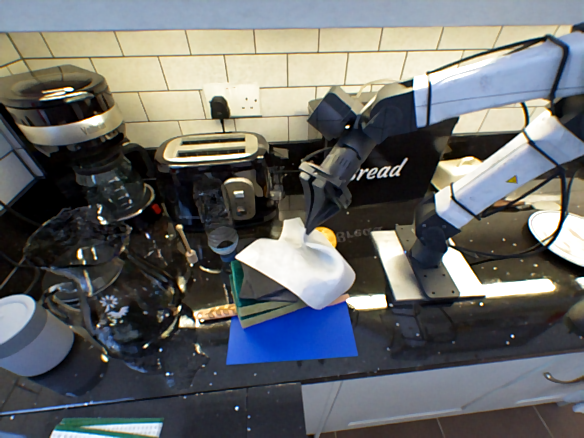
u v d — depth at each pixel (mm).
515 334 486
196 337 480
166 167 551
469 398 855
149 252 622
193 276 574
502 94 336
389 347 468
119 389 420
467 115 809
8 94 446
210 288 553
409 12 344
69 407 404
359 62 678
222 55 638
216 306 523
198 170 554
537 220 685
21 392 417
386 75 706
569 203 757
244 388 422
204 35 606
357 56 668
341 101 407
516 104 801
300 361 451
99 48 602
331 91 407
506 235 665
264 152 588
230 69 658
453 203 453
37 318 397
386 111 376
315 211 454
